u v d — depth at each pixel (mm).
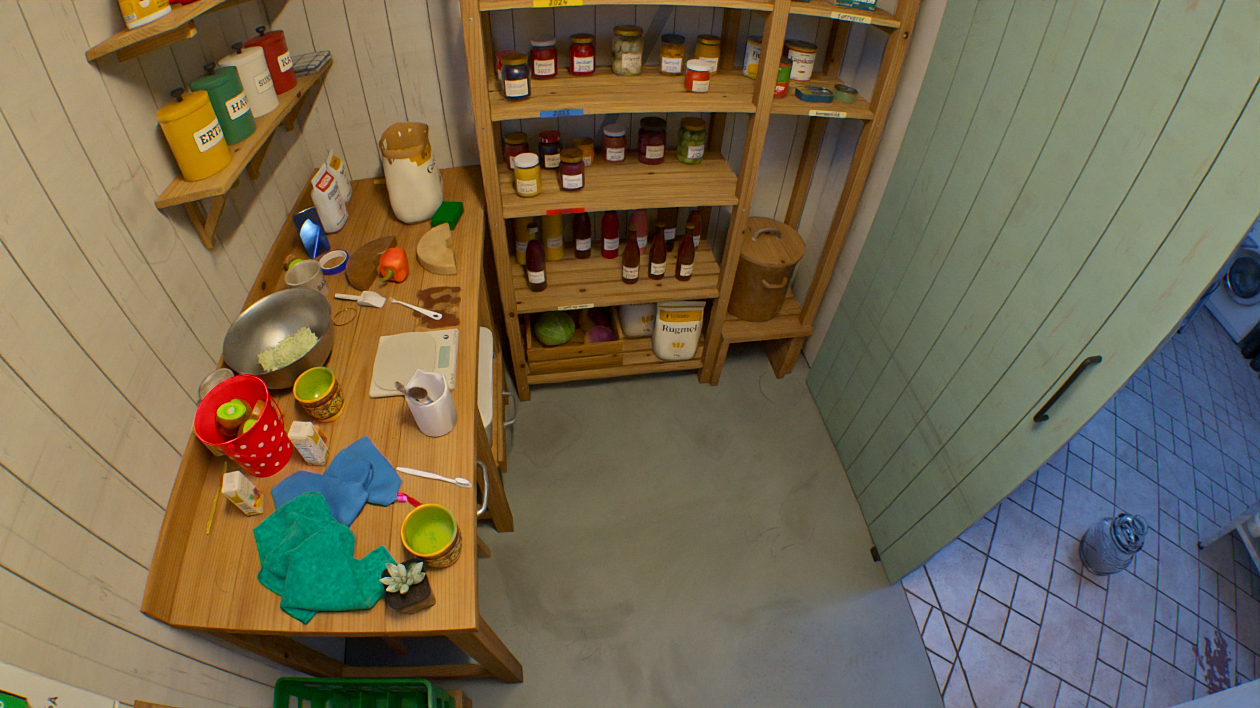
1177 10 465
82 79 561
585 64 1366
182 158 787
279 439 895
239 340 1036
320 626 734
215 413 863
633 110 1264
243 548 810
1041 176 881
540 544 1716
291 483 892
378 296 1234
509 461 1927
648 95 1311
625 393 2143
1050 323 917
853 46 1492
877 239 1551
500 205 1424
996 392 1102
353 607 736
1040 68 808
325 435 979
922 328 1379
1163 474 1796
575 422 2047
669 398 2128
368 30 1288
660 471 1908
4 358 453
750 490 1855
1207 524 1584
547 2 1030
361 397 1044
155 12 586
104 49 560
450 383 1048
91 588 554
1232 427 1951
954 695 1322
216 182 818
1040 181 886
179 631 738
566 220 1909
